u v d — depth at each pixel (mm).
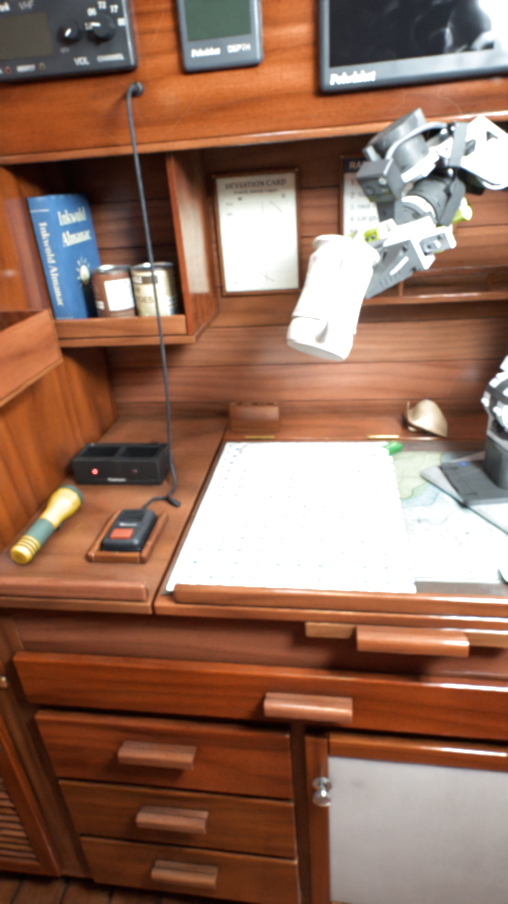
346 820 932
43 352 842
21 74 804
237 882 1063
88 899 1200
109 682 845
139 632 815
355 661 781
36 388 988
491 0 694
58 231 985
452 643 671
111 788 978
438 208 692
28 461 963
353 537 843
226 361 1254
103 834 1051
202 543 858
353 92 776
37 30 776
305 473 1028
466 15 704
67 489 955
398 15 713
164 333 1002
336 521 883
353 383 1236
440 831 909
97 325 1013
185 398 1312
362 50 735
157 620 799
